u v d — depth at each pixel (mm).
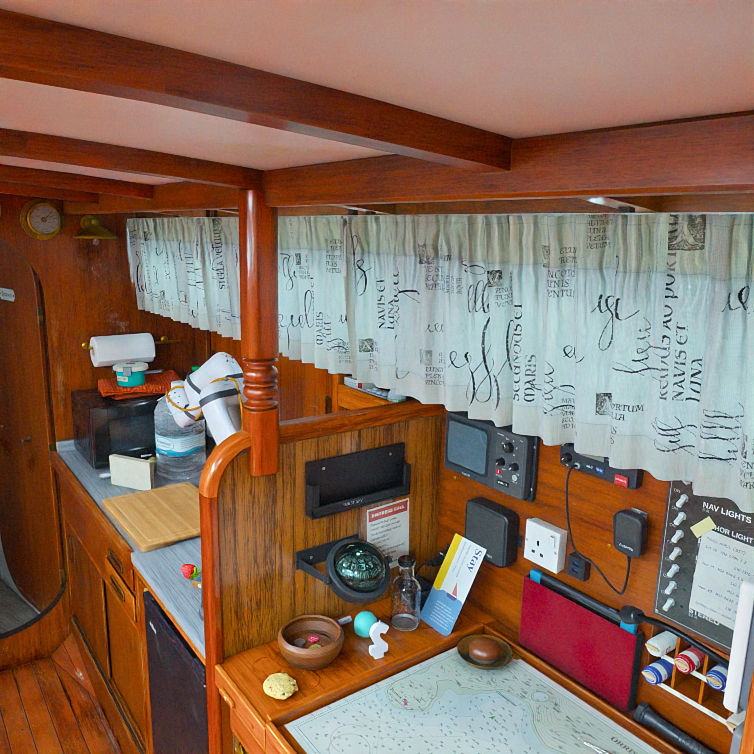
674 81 491
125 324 2766
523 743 1168
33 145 1000
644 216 872
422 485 1634
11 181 1524
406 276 1305
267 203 1221
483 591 1576
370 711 1240
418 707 1253
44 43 466
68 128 939
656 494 1183
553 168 703
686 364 872
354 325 1480
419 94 599
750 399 786
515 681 1332
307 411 2213
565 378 1043
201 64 532
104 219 2644
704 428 839
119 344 2649
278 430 1337
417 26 428
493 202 1189
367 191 971
